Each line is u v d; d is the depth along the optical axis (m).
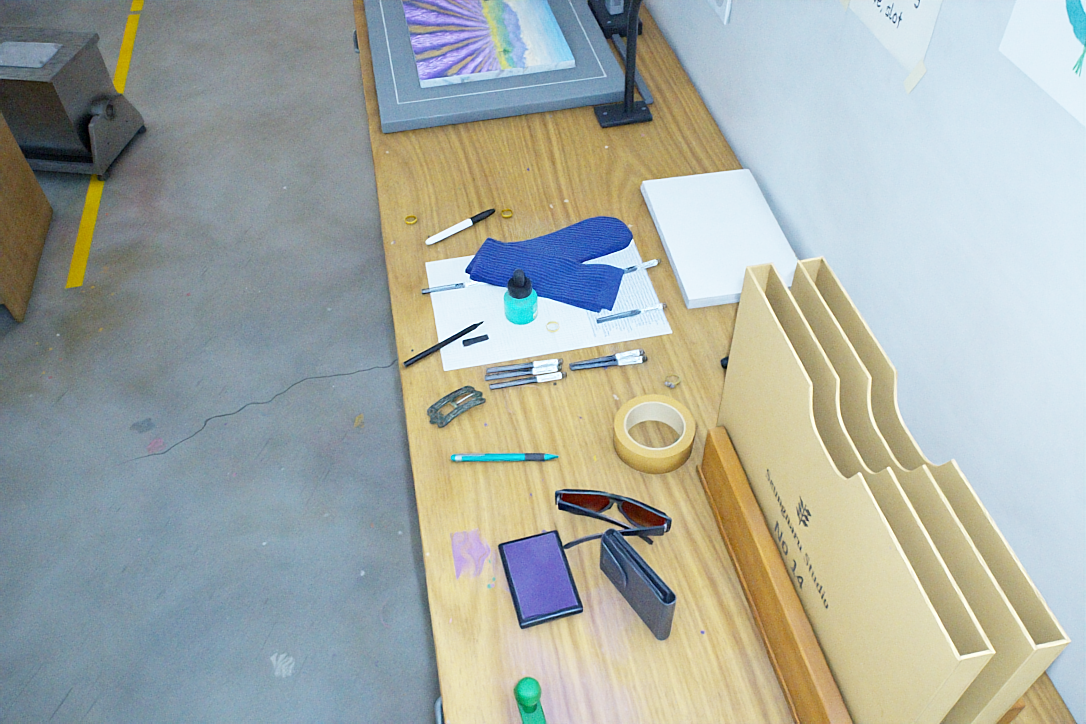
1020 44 0.852
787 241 1.448
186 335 2.581
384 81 1.762
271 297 2.680
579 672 0.975
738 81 1.570
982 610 0.696
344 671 1.895
